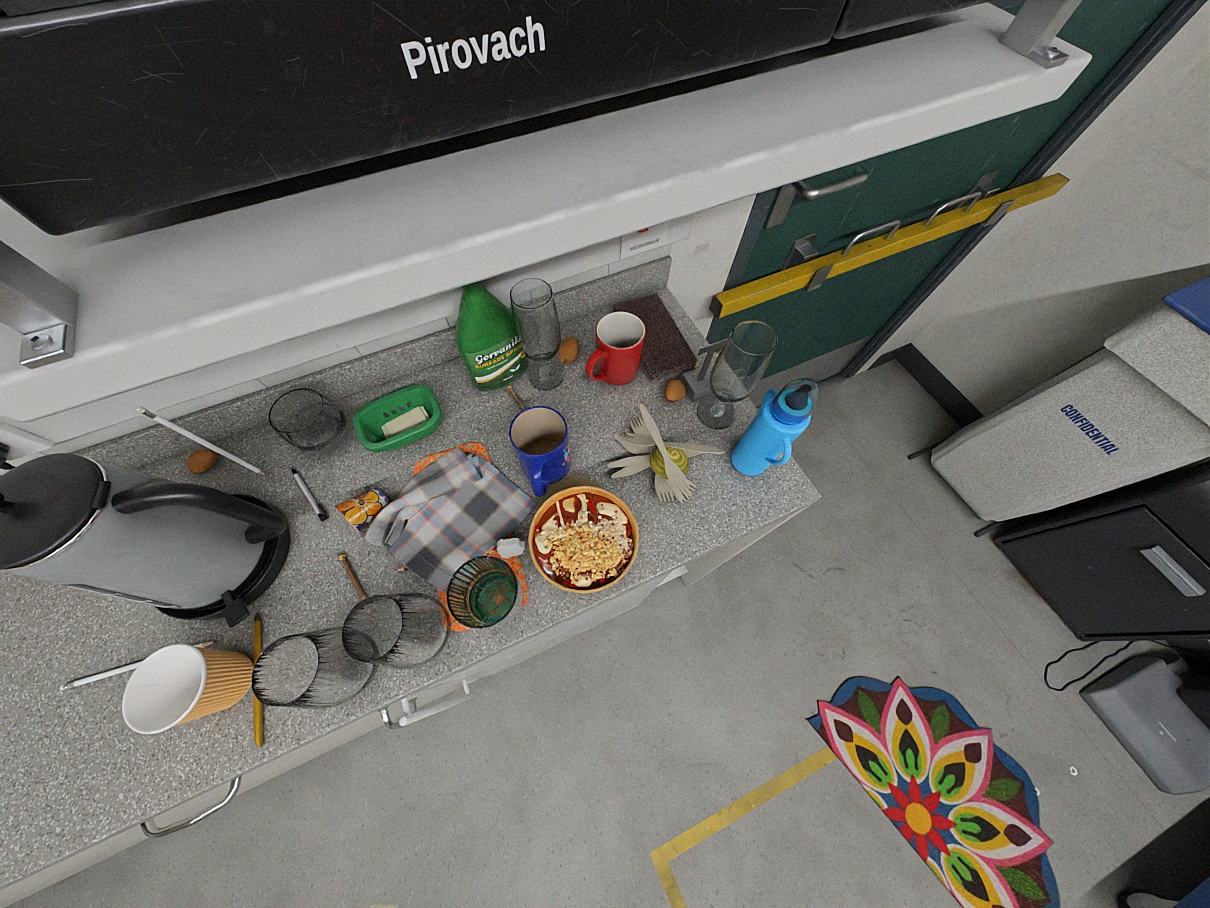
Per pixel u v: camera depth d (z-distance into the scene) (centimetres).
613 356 61.8
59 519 36.5
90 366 14.1
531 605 54.4
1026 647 135.3
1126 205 108.9
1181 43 83.9
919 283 135.8
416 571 55.1
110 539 39.1
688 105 19.9
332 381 64.8
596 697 130.0
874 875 111.9
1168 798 118.5
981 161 94.0
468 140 18.8
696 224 70.7
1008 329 142.8
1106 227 113.5
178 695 47.6
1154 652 134.4
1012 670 132.5
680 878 111.9
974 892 109.6
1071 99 88.7
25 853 44.1
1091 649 134.9
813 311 121.4
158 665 45.7
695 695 130.1
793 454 165.3
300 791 120.4
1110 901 109.4
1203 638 107.4
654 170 17.7
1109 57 82.6
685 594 142.9
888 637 136.8
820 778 120.9
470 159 18.1
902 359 181.9
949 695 128.7
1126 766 121.7
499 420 66.3
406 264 15.7
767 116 19.4
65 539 36.3
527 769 122.3
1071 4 20.0
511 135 18.9
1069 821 116.5
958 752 122.5
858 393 177.3
